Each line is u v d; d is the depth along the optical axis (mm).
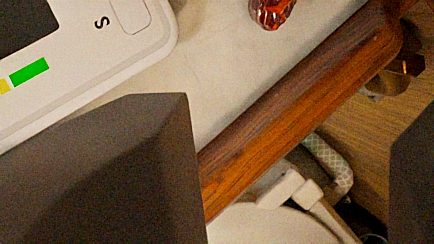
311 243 721
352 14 304
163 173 94
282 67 302
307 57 303
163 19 261
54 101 242
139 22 256
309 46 302
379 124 631
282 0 276
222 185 271
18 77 236
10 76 235
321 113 273
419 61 378
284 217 716
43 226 71
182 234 104
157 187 93
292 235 715
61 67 243
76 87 245
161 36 261
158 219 94
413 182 68
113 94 292
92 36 248
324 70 278
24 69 237
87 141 91
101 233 83
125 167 85
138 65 256
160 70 293
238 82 300
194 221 116
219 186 271
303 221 722
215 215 273
